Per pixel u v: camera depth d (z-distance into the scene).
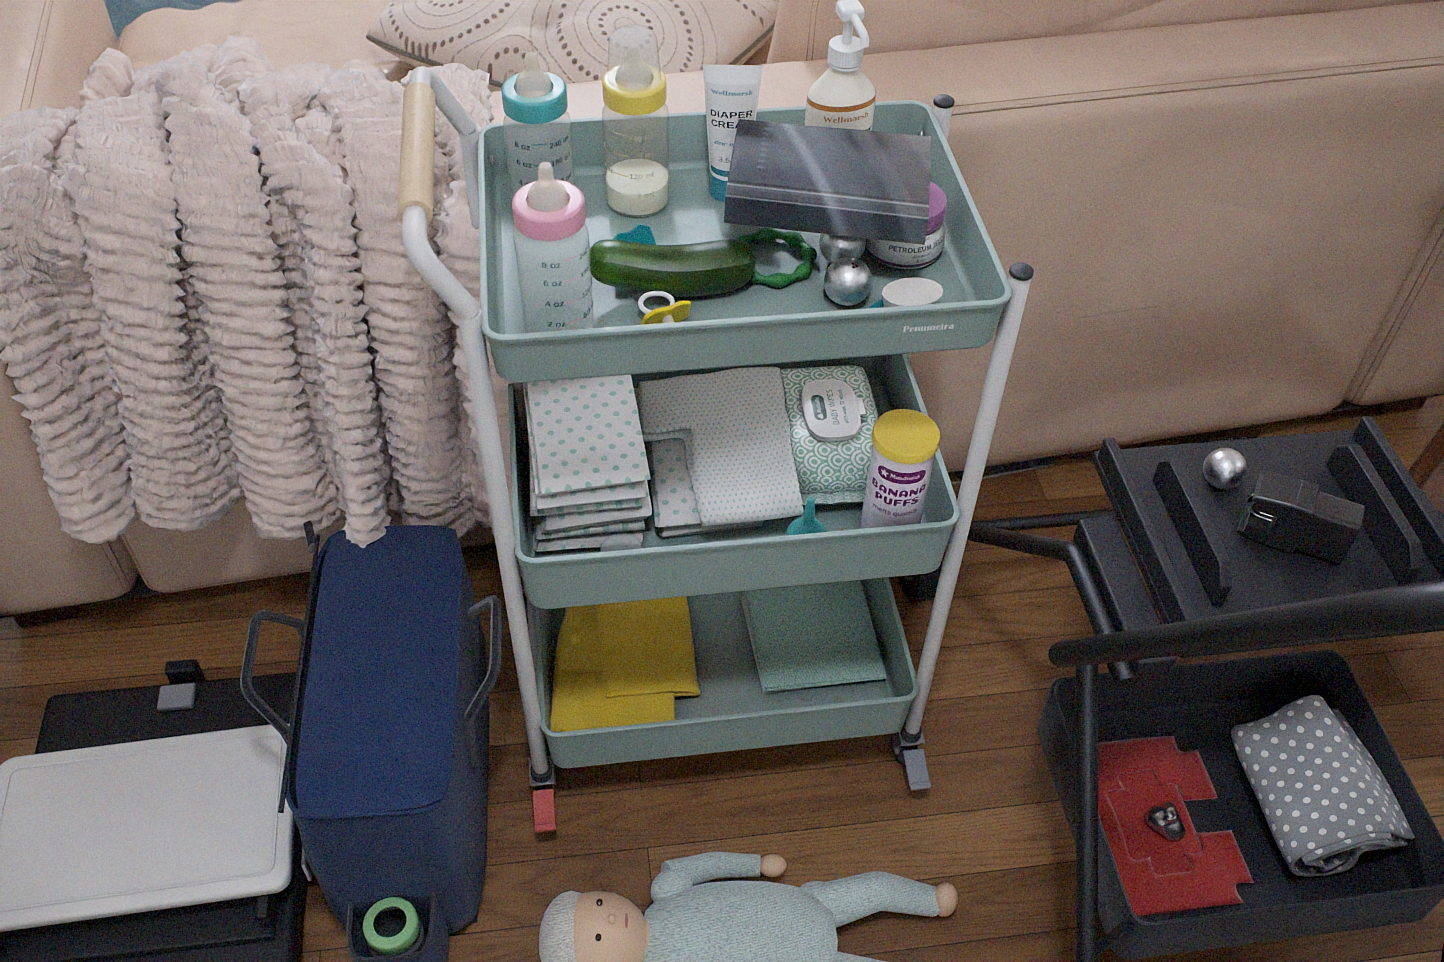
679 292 1.160
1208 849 1.457
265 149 1.329
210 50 1.877
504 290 1.185
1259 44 1.593
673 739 1.550
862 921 1.560
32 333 1.359
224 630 1.822
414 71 1.171
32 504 1.603
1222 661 1.530
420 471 1.582
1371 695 1.789
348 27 2.010
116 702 1.669
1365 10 1.661
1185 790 1.507
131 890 1.436
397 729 1.366
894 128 1.324
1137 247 1.703
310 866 1.418
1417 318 1.935
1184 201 1.661
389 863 1.382
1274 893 1.429
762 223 1.143
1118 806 1.494
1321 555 1.289
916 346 1.134
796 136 1.184
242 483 1.556
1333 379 2.008
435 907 1.426
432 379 1.510
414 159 1.070
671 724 1.517
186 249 1.360
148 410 1.431
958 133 1.508
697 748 1.574
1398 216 1.770
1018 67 1.541
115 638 1.809
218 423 1.534
